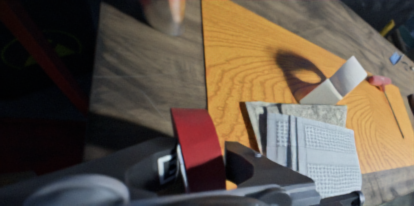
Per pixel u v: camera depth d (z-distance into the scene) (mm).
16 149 435
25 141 447
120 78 153
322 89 282
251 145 210
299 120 241
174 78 180
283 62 290
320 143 254
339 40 450
